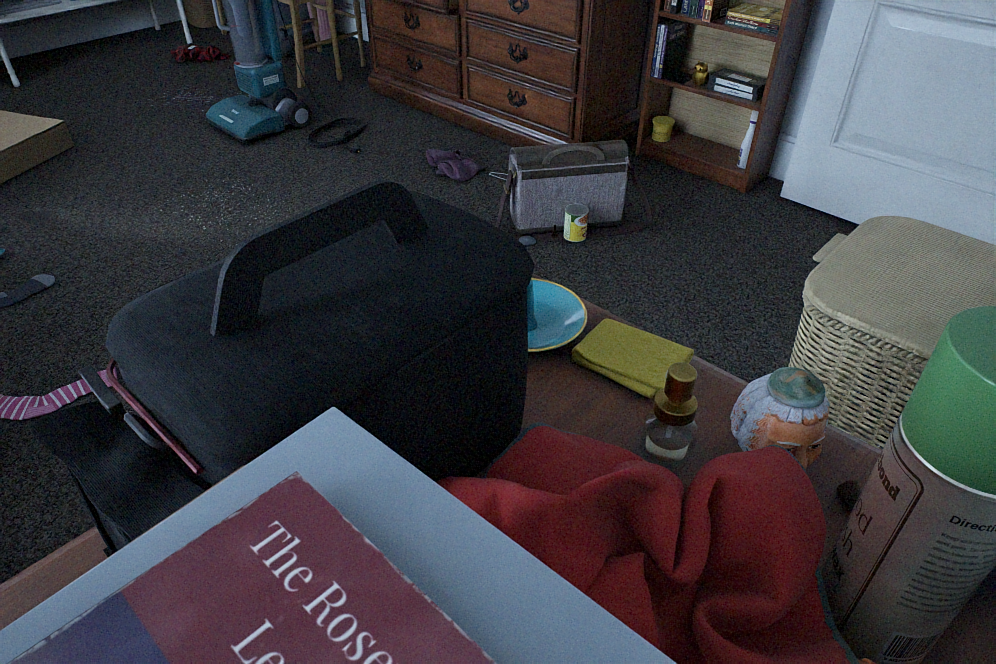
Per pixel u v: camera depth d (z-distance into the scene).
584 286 2.162
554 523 0.338
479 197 2.596
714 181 2.692
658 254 2.300
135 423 0.335
